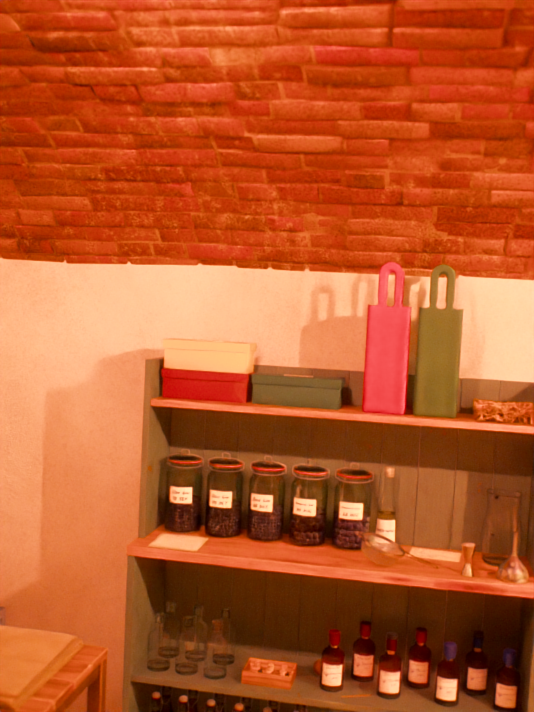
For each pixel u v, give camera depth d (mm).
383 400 2607
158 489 2819
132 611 2631
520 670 2642
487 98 2083
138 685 2731
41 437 3027
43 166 2603
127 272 2938
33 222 2833
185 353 2725
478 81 2027
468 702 2568
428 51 1943
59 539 3034
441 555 2675
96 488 2998
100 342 2968
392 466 2777
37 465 3036
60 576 3041
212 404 2647
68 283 2980
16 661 2043
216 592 2909
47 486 3033
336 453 2809
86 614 3030
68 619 3044
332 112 2205
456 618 2762
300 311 2833
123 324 2950
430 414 2581
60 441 3015
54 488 3028
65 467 3016
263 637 2887
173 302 2913
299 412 2598
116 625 3011
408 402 2757
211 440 2885
